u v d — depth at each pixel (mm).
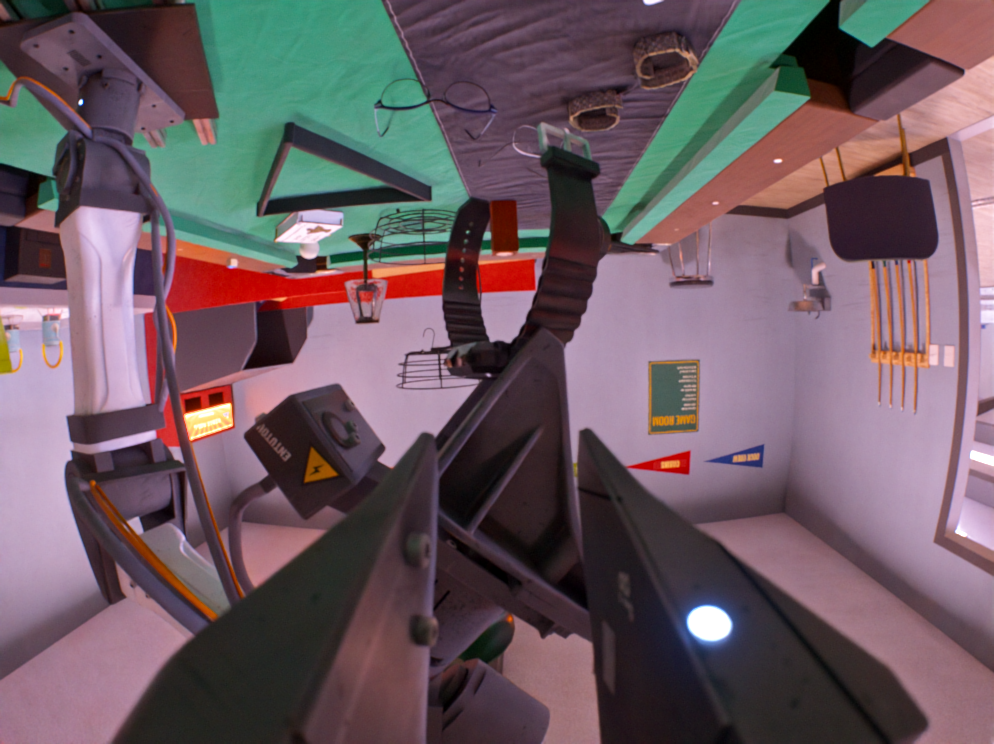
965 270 1389
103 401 249
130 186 262
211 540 210
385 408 3489
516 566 146
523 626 2281
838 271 2531
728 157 541
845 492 2493
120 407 262
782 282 3168
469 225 244
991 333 6276
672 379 3310
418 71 398
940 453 1618
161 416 300
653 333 3291
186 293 2593
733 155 531
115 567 245
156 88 285
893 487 1993
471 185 799
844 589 2054
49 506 1703
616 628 62
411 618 68
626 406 3360
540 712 190
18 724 879
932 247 1159
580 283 162
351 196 769
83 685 1281
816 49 388
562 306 163
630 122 529
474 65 394
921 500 1733
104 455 242
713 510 3392
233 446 3632
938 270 1586
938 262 1578
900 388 1971
